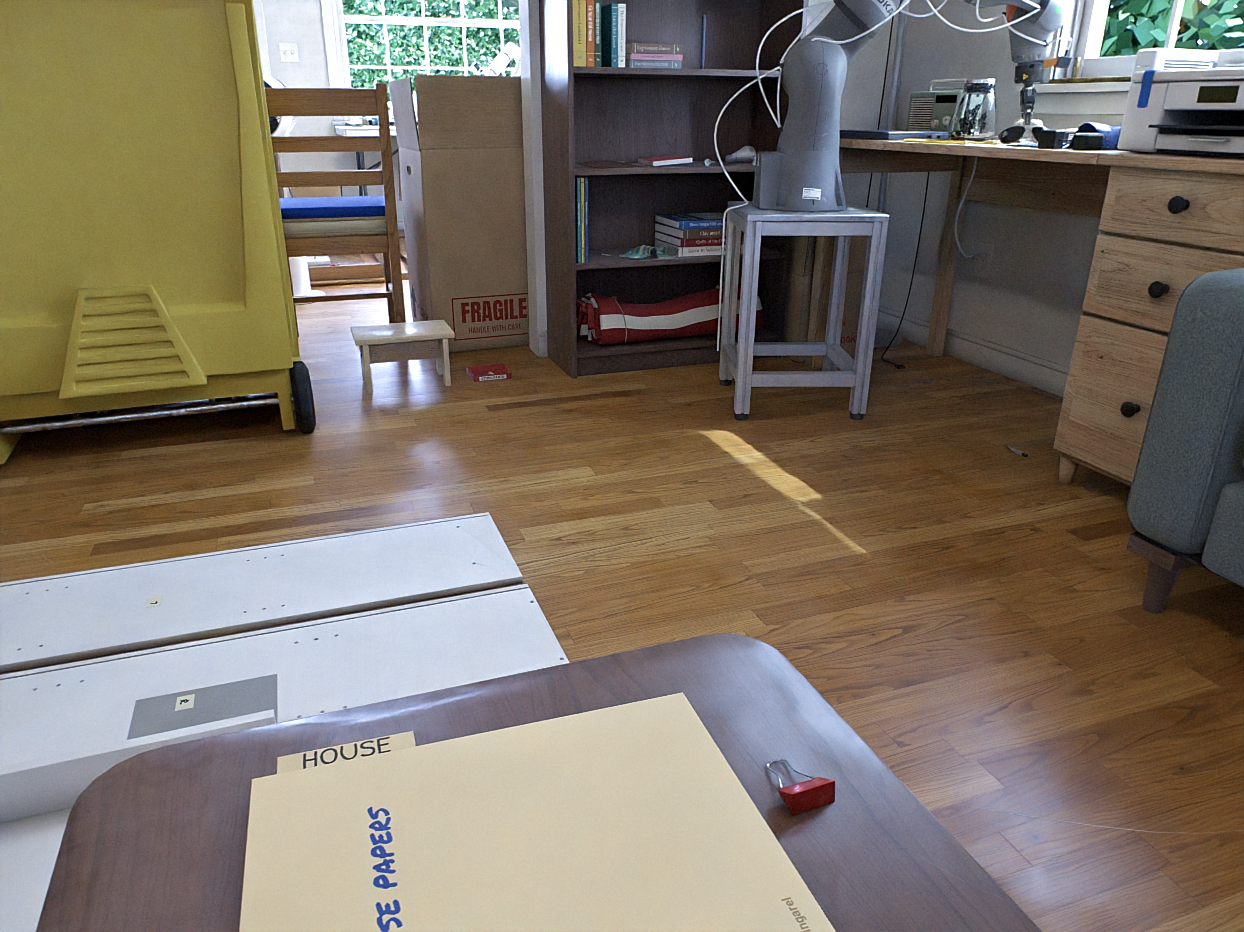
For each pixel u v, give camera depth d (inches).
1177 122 69.35
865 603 62.22
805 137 91.45
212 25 76.61
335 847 19.74
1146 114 69.76
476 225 121.05
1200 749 47.88
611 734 23.39
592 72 101.38
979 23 112.86
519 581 64.60
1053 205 102.57
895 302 136.28
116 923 18.13
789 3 109.62
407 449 90.29
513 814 20.70
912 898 18.79
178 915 18.32
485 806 20.94
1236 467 53.50
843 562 67.89
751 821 20.52
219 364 86.65
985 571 66.58
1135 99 70.49
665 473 84.49
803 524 74.12
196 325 84.51
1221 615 60.74
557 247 112.96
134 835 20.35
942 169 115.06
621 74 104.27
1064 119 102.51
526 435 94.27
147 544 70.35
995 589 64.07
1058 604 62.11
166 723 48.63
